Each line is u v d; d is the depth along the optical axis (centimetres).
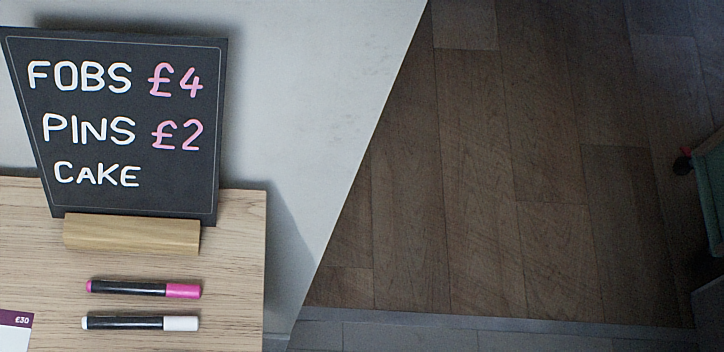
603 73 188.5
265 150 85.8
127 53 61.5
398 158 178.8
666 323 164.9
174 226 82.9
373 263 169.0
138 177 77.1
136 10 65.4
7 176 95.0
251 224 86.5
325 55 69.6
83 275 83.9
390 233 171.7
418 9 63.4
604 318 165.2
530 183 176.9
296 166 88.8
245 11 64.8
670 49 191.5
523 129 182.2
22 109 68.5
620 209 174.8
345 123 79.8
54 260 84.5
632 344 163.1
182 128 69.7
